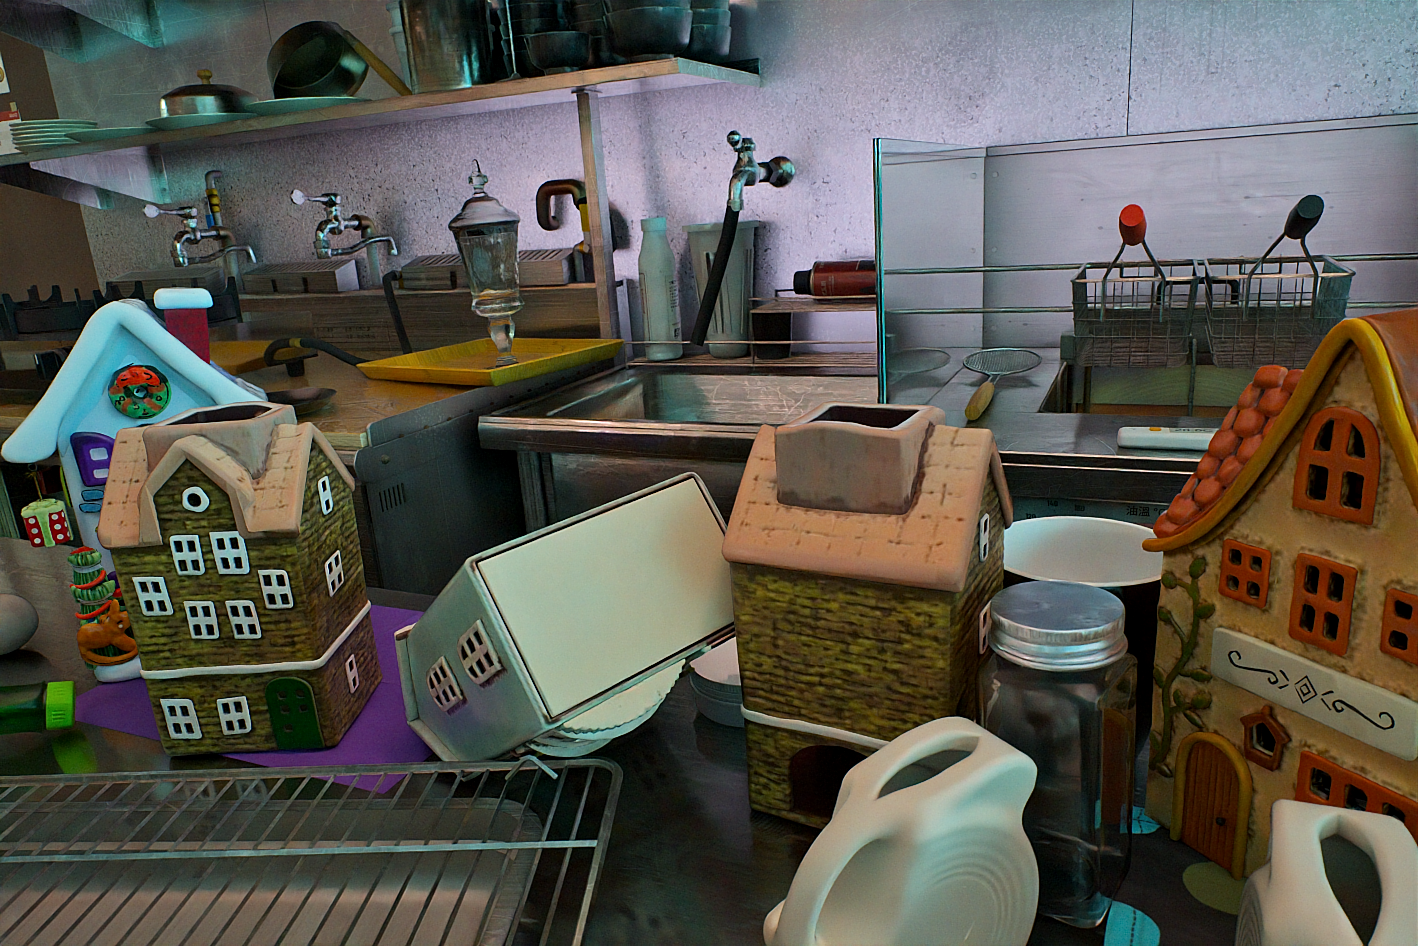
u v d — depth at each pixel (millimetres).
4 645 621
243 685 480
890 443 353
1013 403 1131
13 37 2239
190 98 1763
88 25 2126
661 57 1355
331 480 502
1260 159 1294
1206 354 1337
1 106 2325
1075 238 1417
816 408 405
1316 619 310
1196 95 1310
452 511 1348
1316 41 1238
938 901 293
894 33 1446
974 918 303
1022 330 1485
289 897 383
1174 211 1354
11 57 2261
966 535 343
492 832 380
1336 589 309
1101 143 1364
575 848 403
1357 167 1252
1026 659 323
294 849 353
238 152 2049
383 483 1223
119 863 395
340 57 1756
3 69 2281
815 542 369
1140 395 1312
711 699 487
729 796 431
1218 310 1257
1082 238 1413
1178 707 369
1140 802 406
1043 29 1363
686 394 1611
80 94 2198
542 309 1767
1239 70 1281
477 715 411
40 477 1716
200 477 449
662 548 409
